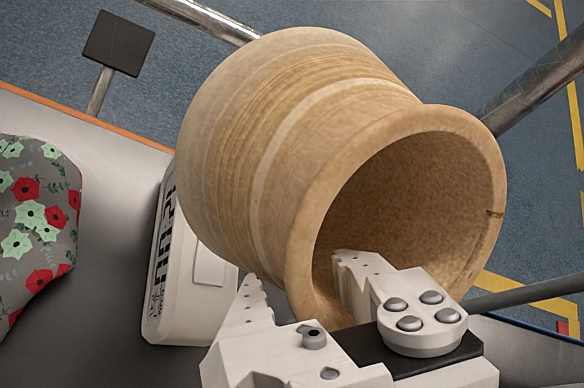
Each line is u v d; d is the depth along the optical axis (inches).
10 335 12.51
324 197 5.93
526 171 57.10
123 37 26.54
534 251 53.09
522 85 14.28
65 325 13.21
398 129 6.04
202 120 7.99
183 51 41.66
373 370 4.36
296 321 16.28
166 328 11.80
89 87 36.90
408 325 4.65
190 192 8.34
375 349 4.93
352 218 9.73
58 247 12.52
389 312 5.01
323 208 5.99
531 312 49.81
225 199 7.58
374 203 9.57
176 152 8.44
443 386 4.32
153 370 13.83
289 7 48.83
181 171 8.40
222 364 4.73
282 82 7.46
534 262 52.51
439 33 58.42
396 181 9.20
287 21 48.06
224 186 7.55
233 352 4.88
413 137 8.14
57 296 13.36
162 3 13.18
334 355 4.65
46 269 11.99
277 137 6.97
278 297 16.28
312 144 6.61
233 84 7.86
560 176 60.03
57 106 15.19
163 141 38.15
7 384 12.09
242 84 7.76
